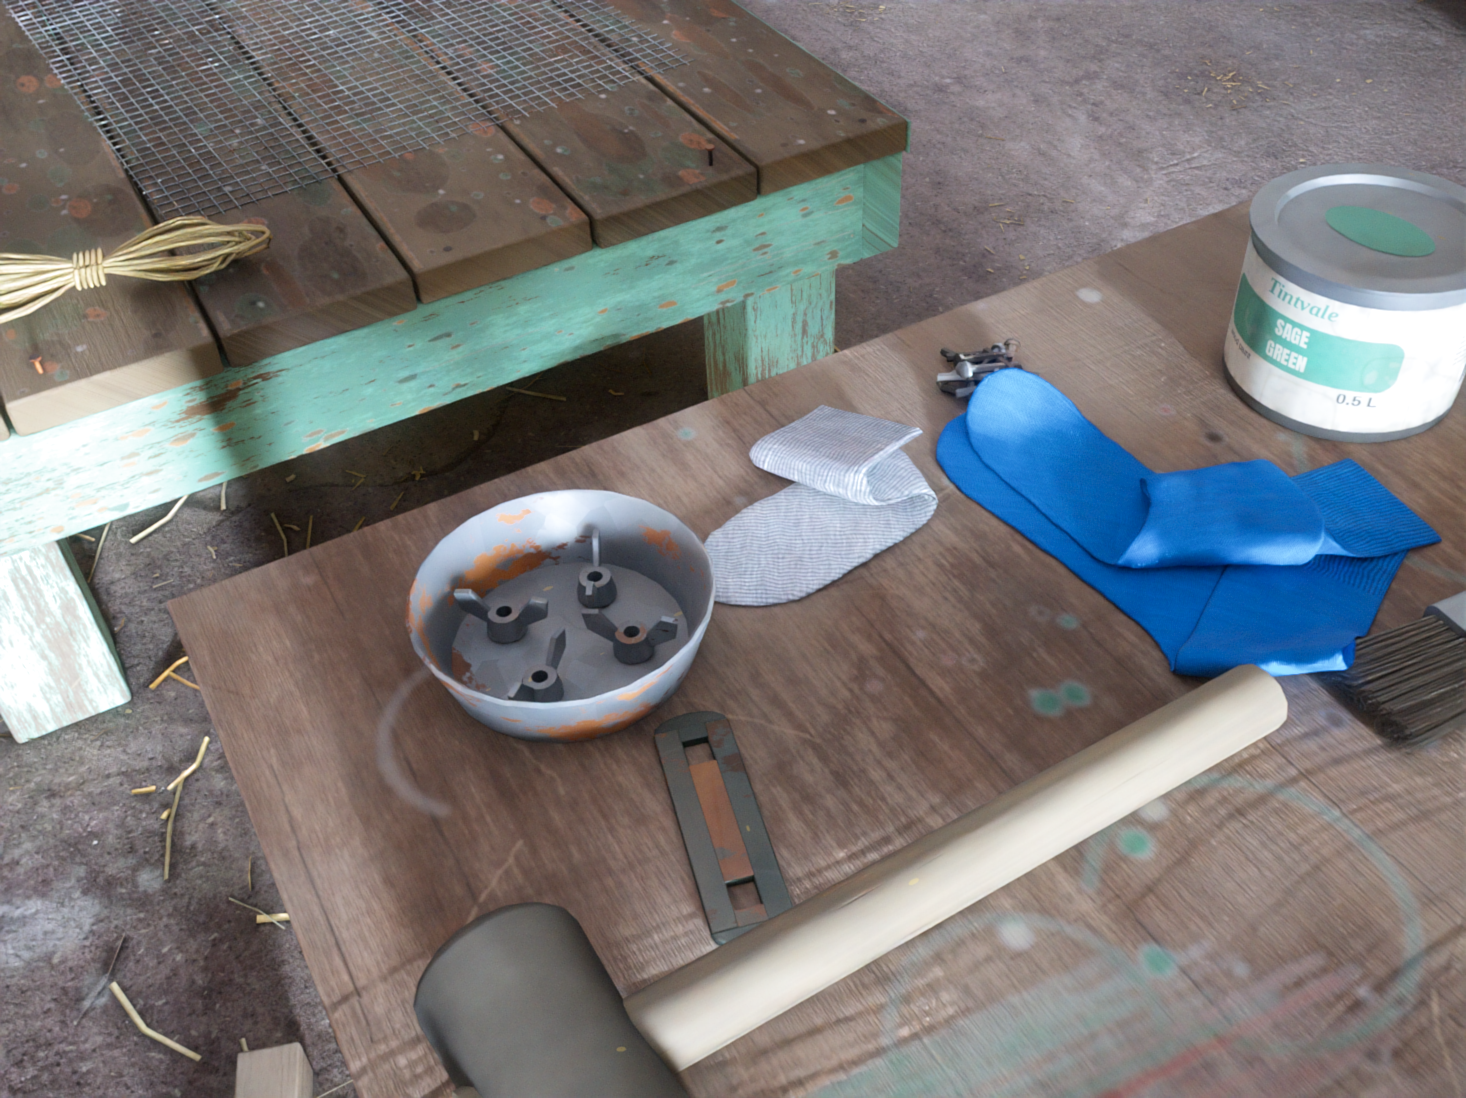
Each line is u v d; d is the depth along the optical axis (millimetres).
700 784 542
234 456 1028
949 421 702
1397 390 653
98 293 1008
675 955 495
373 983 492
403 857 529
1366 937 489
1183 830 523
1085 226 1620
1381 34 1943
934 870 476
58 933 1004
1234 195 1655
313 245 1042
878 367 737
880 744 558
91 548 1295
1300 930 492
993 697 573
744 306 1239
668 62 1239
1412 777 536
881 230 1205
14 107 1230
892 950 493
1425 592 605
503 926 440
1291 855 514
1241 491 640
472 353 1076
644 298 1125
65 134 1189
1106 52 1939
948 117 1823
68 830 1068
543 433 1389
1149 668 581
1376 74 1858
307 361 1012
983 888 484
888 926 466
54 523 989
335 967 497
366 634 614
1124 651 588
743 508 662
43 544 1037
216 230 992
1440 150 1710
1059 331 753
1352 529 628
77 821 1074
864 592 619
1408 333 633
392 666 599
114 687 1142
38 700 1114
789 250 1169
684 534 602
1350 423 668
